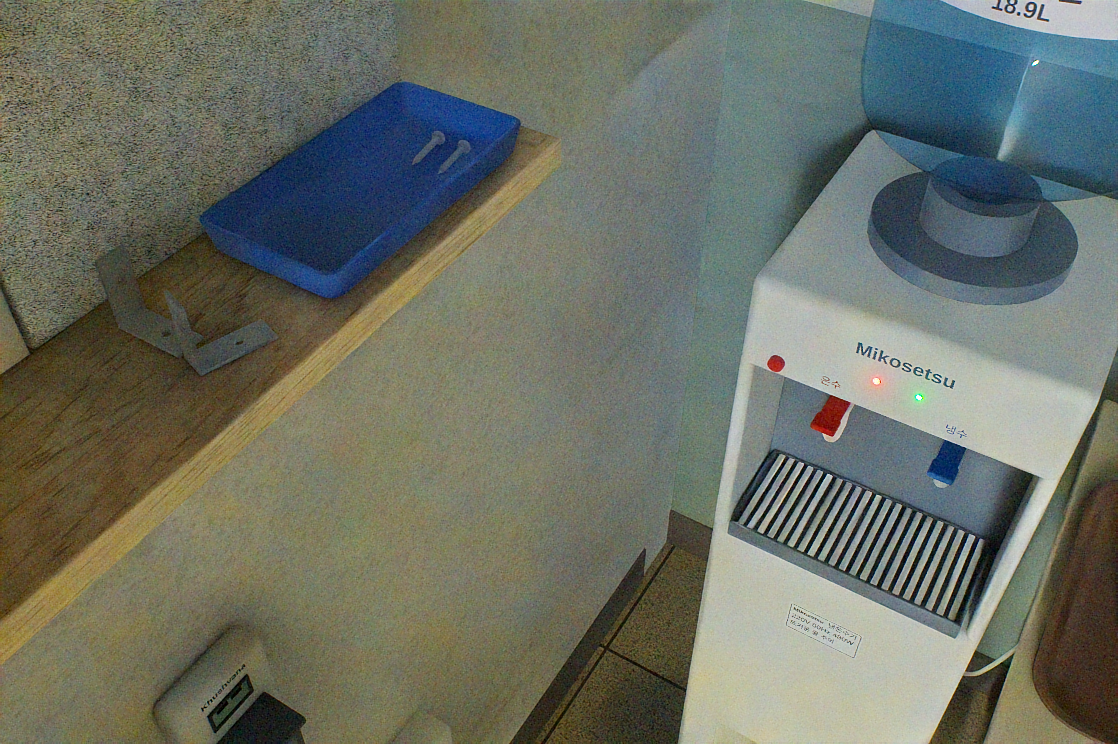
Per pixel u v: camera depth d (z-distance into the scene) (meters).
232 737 0.822
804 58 1.253
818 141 1.308
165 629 0.762
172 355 0.498
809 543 1.213
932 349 0.934
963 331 0.939
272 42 0.557
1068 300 0.971
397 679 1.145
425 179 0.600
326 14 0.585
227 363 0.494
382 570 1.021
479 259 0.961
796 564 1.193
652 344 1.473
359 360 0.851
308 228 0.565
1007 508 1.159
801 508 1.224
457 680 1.301
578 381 1.283
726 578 1.290
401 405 0.936
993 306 0.964
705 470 1.790
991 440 0.958
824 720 1.359
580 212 1.110
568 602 1.577
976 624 1.114
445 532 1.113
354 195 0.588
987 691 1.738
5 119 0.442
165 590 0.746
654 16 1.090
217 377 0.487
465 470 1.099
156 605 0.743
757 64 1.290
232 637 0.819
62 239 0.489
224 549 0.788
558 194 1.050
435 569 1.125
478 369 1.040
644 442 1.612
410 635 1.132
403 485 0.994
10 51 0.433
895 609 1.149
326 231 0.564
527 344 1.117
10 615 0.396
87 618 0.687
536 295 1.092
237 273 0.542
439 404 0.997
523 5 0.868
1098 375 0.901
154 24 0.489
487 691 1.411
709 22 1.223
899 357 0.957
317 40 0.586
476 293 0.979
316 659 0.972
